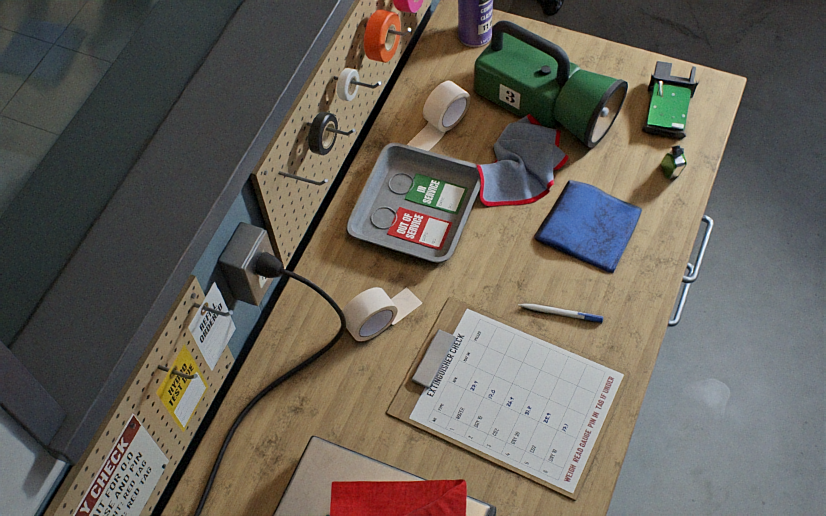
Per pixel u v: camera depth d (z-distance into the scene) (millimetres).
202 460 1572
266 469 1561
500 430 1574
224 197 1361
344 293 1714
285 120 1518
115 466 1331
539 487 1530
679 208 1776
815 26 3159
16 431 1118
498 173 1811
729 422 2508
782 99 3017
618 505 2412
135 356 1264
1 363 1036
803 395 2536
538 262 1731
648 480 2440
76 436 1187
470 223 1776
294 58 1468
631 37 3165
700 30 3169
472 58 1971
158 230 1324
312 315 1695
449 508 1434
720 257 2749
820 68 3072
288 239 1679
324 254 1755
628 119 1880
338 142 1758
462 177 1822
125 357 1240
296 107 1530
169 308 1311
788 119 2978
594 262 1720
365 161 1854
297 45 1481
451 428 1579
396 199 1803
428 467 1552
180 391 1397
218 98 1435
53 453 1188
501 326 1666
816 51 3107
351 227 1747
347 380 1632
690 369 2584
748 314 2657
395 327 1677
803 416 2508
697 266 1841
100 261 1303
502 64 1837
